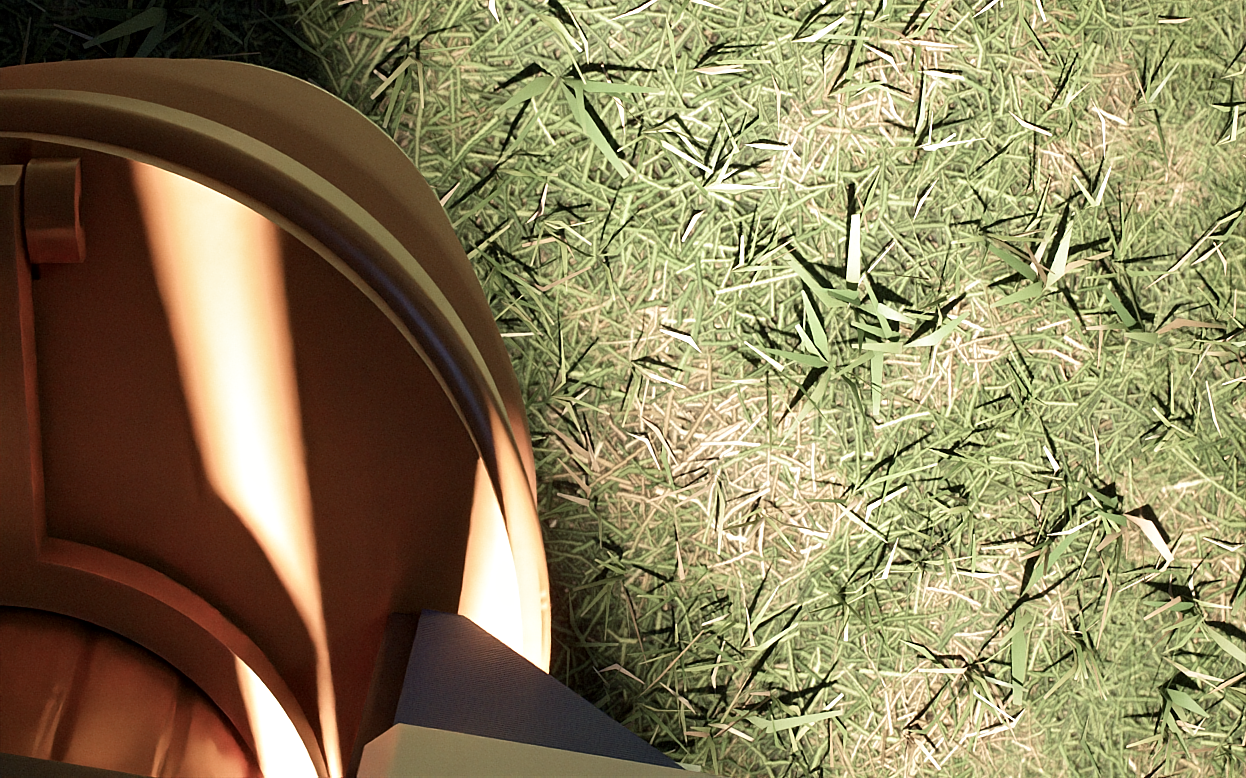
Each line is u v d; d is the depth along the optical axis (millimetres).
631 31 1305
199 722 173
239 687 176
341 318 177
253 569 180
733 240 1341
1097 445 1438
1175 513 1468
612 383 1324
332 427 179
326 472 179
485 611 182
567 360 1313
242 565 180
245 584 180
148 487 179
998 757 1441
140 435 178
